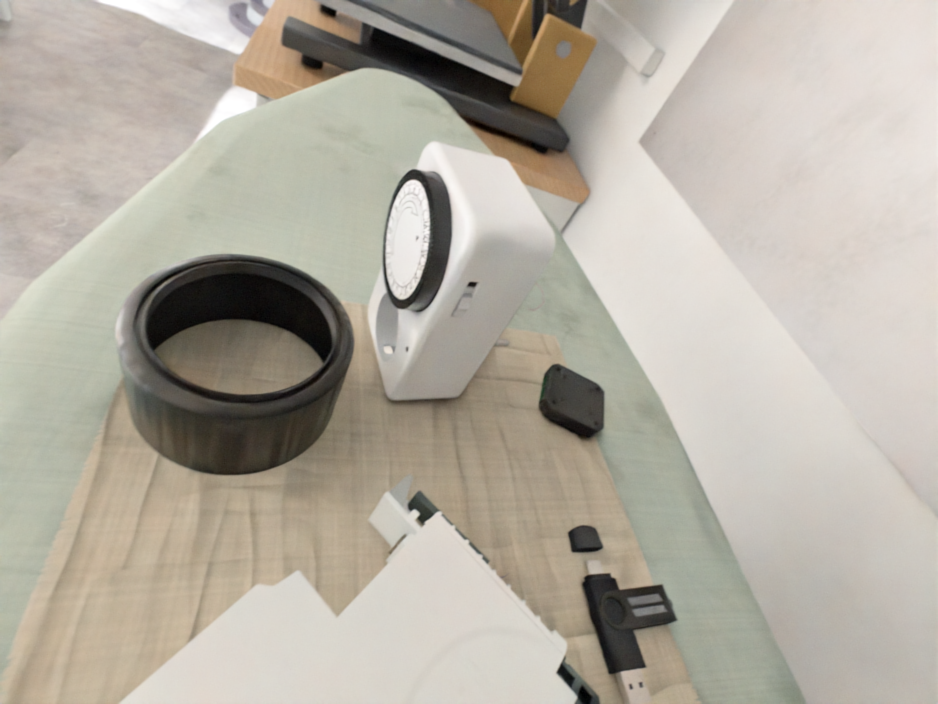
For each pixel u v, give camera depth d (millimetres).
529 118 879
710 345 586
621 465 297
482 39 831
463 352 234
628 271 759
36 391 194
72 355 210
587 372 347
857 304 439
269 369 243
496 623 163
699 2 720
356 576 193
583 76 1017
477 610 164
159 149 1727
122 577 164
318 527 200
